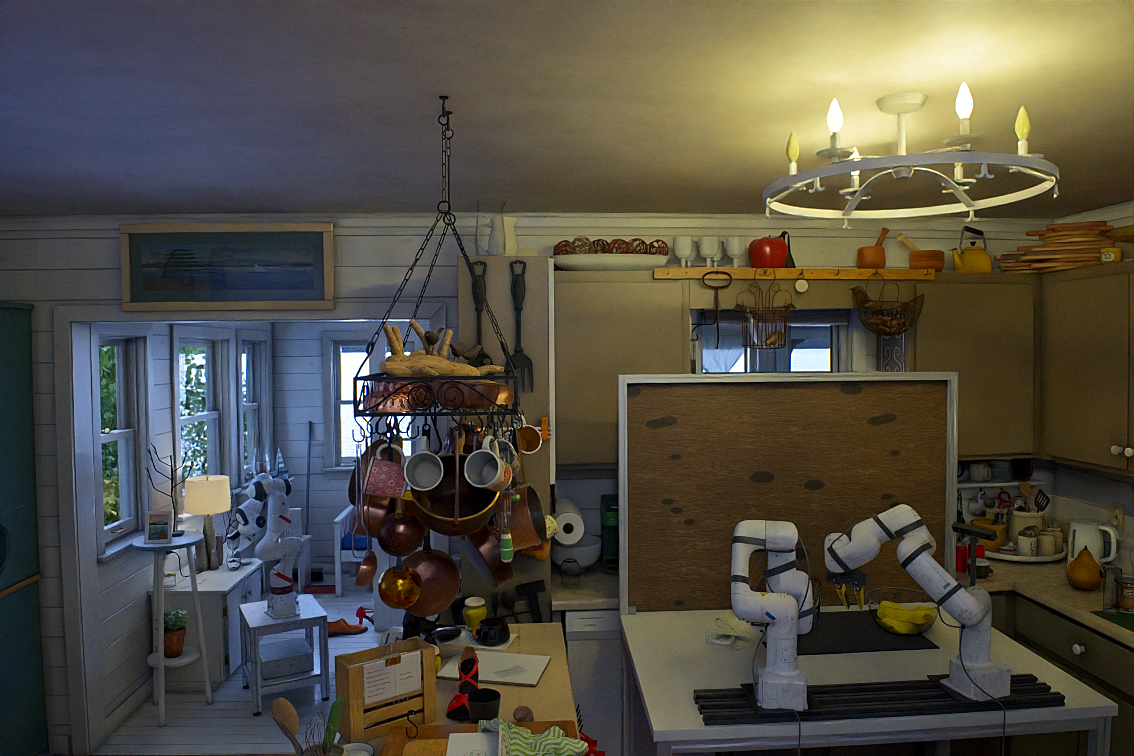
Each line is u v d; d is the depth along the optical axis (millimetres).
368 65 1621
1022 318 3287
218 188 2815
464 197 3066
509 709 1995
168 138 2136
